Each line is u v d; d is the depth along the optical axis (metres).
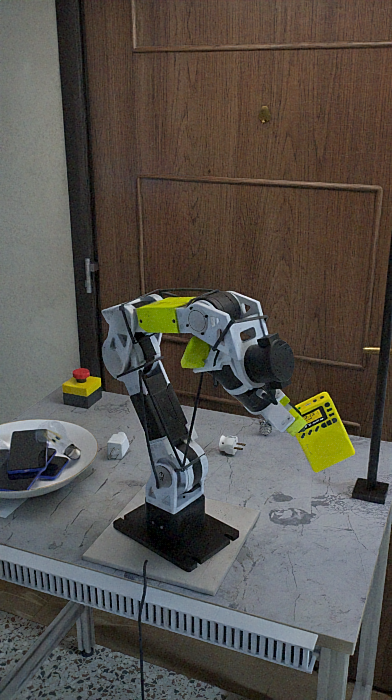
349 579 1.071
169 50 1.539
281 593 1.042
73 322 1.906
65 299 1.891
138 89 1.604
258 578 1.074
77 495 1.291
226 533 1.150
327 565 1.102
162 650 2.049
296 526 1.199
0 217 1.888
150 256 1.739
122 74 1.608
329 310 1.594
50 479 1.324
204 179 1.605
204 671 1.975
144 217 1.709
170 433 1.088
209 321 0.935
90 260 1.810
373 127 1.423
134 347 1.069
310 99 1.455
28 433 1.393
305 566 1.100
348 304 1.570
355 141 1.447
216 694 1.901
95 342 1.893
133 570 1.081
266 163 1.539
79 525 1.204
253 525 1.198
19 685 1.690
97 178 1.726
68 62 1.642
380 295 1.534
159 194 1.671
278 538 1.168
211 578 1.059
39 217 1.836
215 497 1.284
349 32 1.382
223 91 1.525
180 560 1.085
